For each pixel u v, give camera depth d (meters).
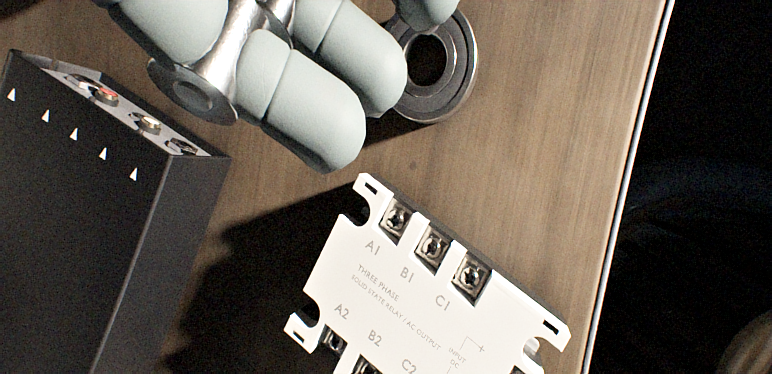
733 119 0.991
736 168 0.794
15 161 0.235
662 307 0.517
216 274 0.270
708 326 0.446
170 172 0.219
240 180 0.264
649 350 0.515
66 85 0.228
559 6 0.219
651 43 0.211
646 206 0.796
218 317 0.271
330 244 0.221
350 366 0.221
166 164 0.216
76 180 0.228
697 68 1.001
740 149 0.990
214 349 0.272
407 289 0.212
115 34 0.279
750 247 0.501
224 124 0.089
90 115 0.225
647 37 0.211
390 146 0.242
